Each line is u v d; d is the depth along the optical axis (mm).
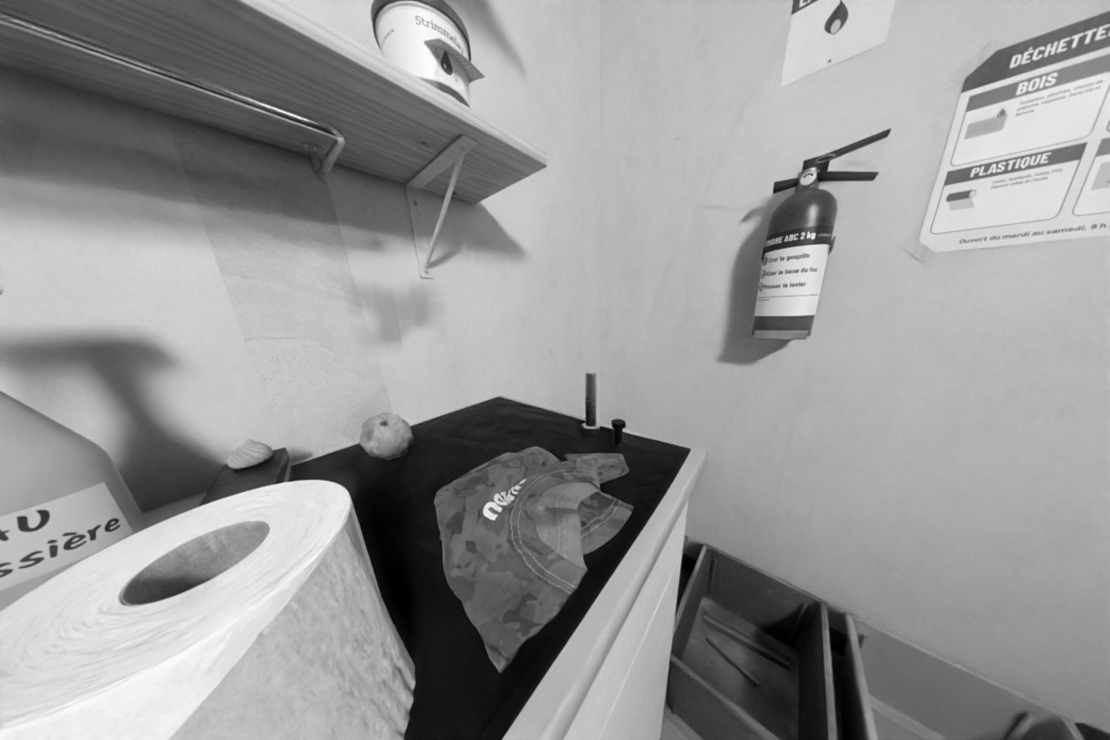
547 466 317
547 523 230
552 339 810
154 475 307
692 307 785
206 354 324
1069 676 503
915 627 630
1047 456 468
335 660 108
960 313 493
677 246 774
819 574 732
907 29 460
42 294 245
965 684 564
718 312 745
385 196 439
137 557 117
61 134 241
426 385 537
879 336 564
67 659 81
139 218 277
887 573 641
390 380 485
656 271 827
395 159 384
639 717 362
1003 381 480
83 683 75
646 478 315
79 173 250
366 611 129
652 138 751
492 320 635
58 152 241
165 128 281
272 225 349
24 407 184
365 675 118
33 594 101
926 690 605
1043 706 505
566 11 666
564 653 158
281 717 87
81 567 112
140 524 225
